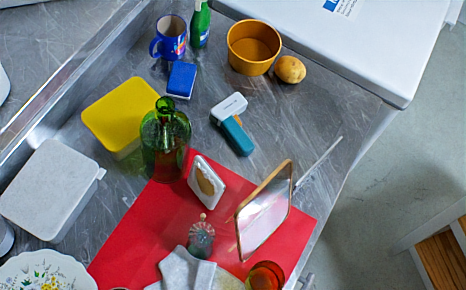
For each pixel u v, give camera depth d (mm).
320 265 1947
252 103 1245
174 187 1104
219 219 1081
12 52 567
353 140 1230
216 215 1085
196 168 1053
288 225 1095
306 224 1102
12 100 535
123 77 1233
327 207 1130
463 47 2661
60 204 957
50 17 600
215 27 1353
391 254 1969
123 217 1053
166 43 1209
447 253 1765
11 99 536
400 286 1943
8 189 955
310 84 1298
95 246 1016
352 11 1441
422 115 2384
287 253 1062
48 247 1001
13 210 938
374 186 2154
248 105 1240
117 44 1197
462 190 2203
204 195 1072
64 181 982
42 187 969
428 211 2128
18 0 593
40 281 956
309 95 1280
